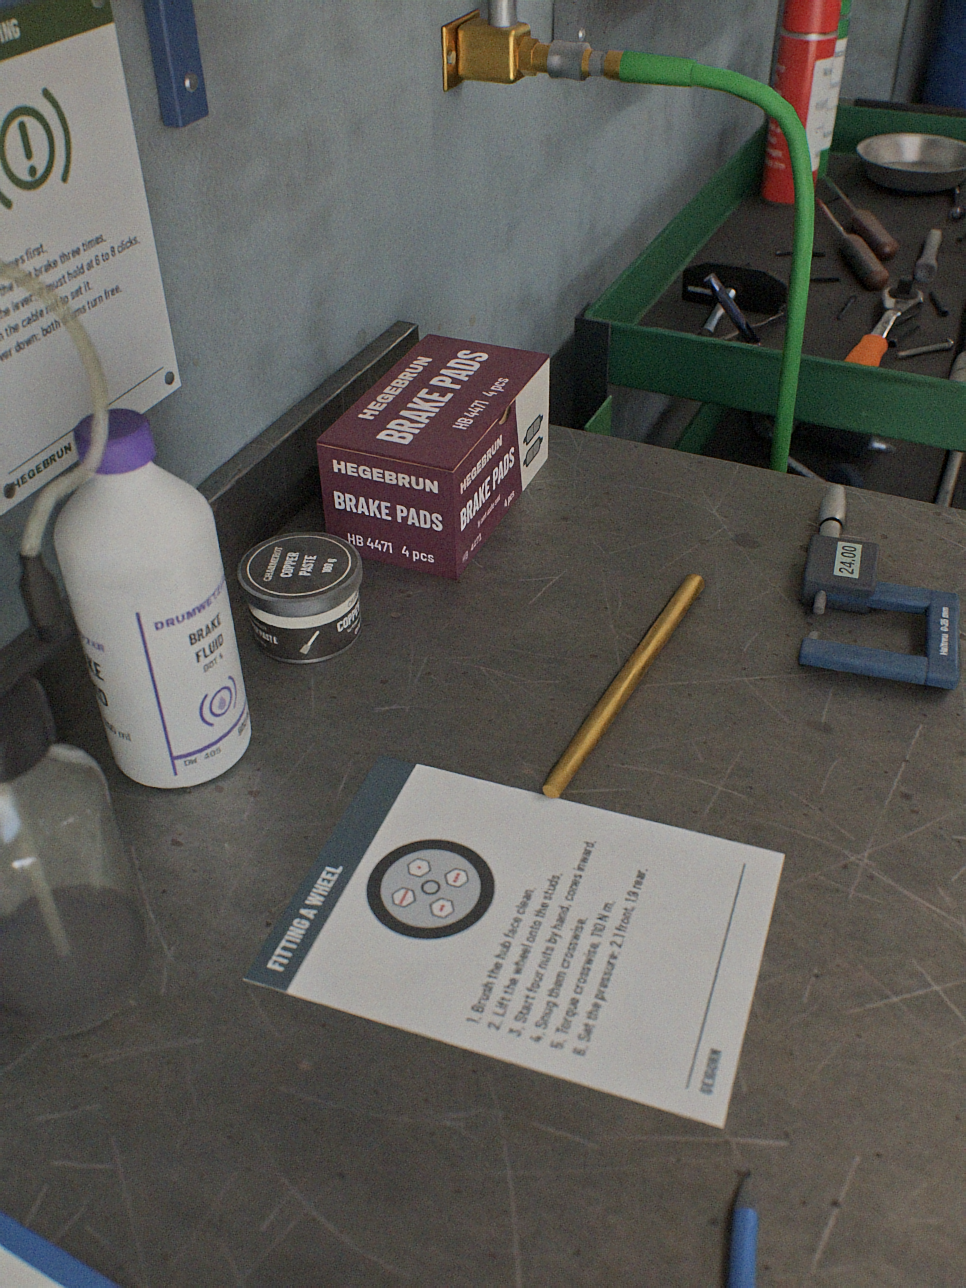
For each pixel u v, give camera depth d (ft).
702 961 1.782
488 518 2.615
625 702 2.224
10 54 1.763
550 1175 1.537
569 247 4.014
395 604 2.462
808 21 4.571
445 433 2.463
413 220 3.002
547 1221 1.493
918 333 4.069
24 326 1.920
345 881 1.908
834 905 1.860
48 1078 1.652
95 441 1.729
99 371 2.103
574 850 1.950
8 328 1.891
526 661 2.318
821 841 1.959
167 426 2.325
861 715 2.188
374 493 2.473
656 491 2.777
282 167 2.451
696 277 4.215
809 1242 1.468
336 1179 1.537
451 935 1.825
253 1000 1.743
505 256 3.563
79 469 2.132
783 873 1.909
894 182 5.004
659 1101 1.612
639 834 1.975
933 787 2.048
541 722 2.186
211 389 2.423
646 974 1.766
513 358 2.719
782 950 1.797
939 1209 1.497
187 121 2.089
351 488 2.489
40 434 2.012
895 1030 1.691
